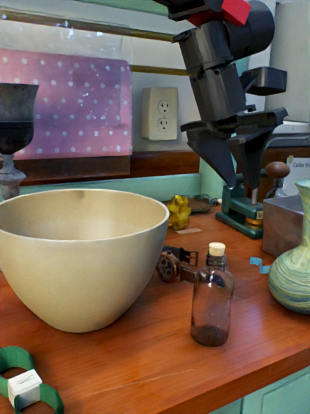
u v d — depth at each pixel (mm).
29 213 439
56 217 464
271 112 394
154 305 438
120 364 339
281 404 400
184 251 544
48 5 743
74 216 474
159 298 454
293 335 393
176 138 970
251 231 665
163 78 908
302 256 423
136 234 325
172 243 628
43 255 306
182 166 966
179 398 307
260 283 503
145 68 749
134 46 852
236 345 373
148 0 738
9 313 410
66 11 762
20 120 490
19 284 334
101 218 478
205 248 613
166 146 961
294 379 405
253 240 658
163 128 864
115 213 475
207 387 321
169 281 483
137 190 833
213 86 428
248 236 676
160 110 842
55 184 744
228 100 432
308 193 402
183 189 895
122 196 468
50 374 324
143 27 852
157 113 842
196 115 983
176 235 665
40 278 317
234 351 364
